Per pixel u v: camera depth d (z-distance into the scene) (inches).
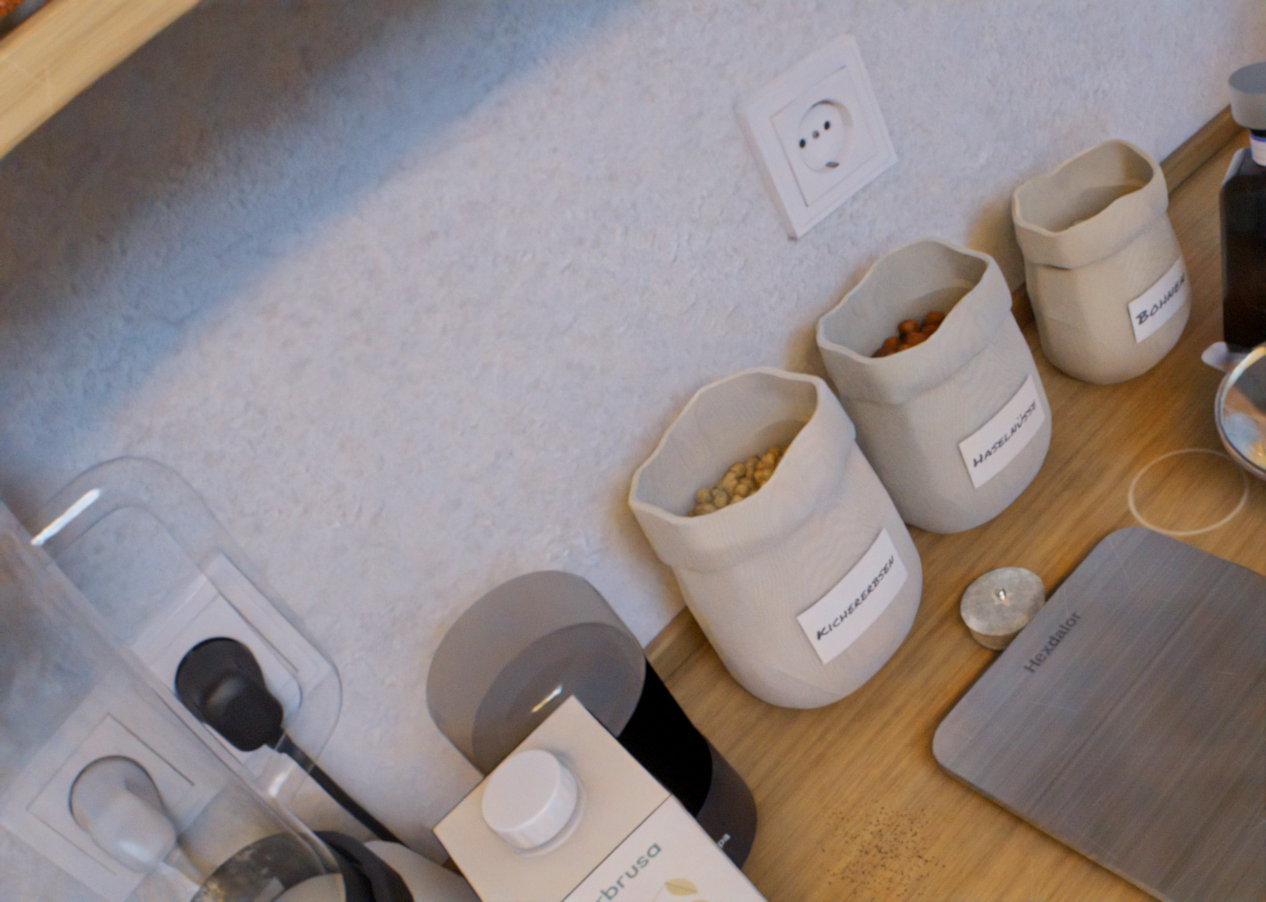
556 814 14.26
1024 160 28.67
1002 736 22.20
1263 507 25.03
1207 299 29.69
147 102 13.34
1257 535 24.61
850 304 24.52
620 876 14.46
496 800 14.33
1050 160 29.40
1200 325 29.11
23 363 13.44
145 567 16.26
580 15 18.27
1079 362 27.76
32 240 12.83
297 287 16.58
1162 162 32.66
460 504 20.77
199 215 14.77
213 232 15.07
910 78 24.72
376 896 16.12
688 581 21.65
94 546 15.41
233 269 15.58
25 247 12.79
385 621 20.42
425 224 17.90
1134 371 28.13
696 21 20.10
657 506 20.25
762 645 22.48
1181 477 26.09
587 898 14.21
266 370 16.74
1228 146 34.09
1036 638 23.39
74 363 14.10
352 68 15.64
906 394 23.19
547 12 17.77
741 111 21.53
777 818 23.17
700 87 20.87
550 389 21.32
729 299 23.72
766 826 23.12
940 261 25.02
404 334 18.48
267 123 14.98
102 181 13.32
